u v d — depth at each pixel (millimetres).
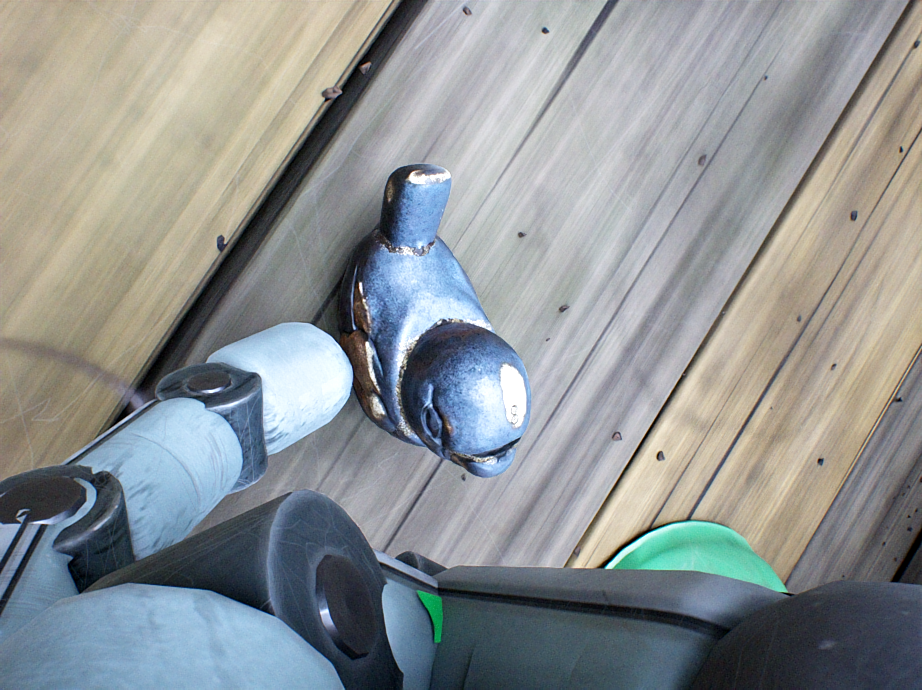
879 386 322
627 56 186
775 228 248
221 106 134
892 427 343
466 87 162
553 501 220
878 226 281
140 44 124
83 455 96
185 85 130
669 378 234
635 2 182
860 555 366
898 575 405
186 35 128
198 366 121
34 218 123
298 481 168
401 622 52
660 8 187
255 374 120
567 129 182
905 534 393
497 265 182
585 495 228
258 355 122
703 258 226
